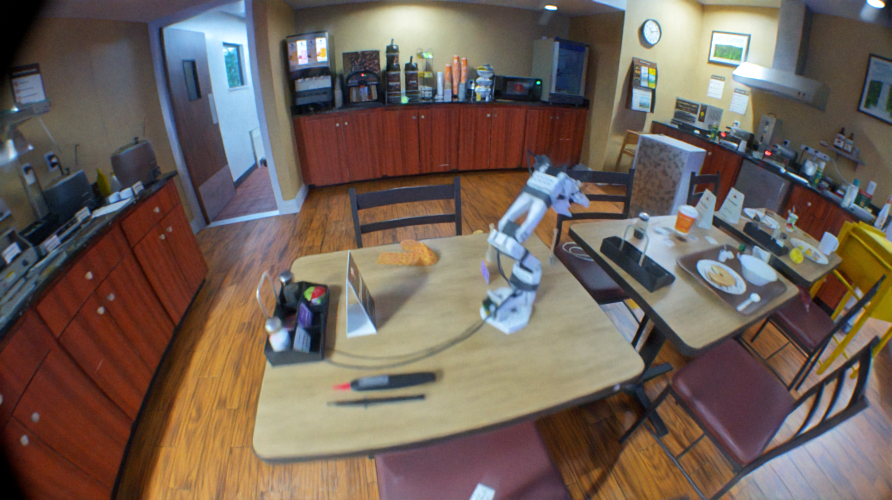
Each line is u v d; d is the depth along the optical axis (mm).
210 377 1254
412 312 690
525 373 560
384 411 487
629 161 3562
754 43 2088
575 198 609
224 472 891
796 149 2033
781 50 1711
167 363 1267
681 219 1027
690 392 772
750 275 778
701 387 776
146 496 690
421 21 3013
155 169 1252
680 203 2305
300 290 706
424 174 3653
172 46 1700
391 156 3261
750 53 2186
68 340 598
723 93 2718
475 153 3501
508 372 562
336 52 2965
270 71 2064
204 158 2532
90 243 755
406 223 1156
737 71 2173
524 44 3445
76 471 453
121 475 706
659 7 2457
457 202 1157
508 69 3601
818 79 1559
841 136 1476
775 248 957
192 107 2214
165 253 1342
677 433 1098
